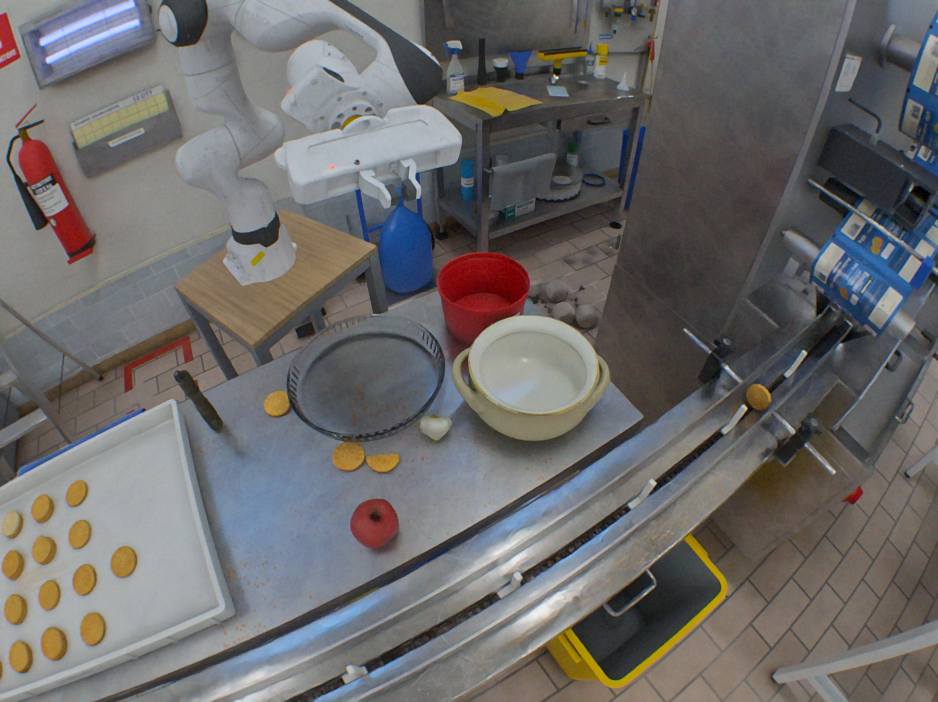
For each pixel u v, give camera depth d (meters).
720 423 0.747
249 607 0.548
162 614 0.521
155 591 0.542
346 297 2.304
